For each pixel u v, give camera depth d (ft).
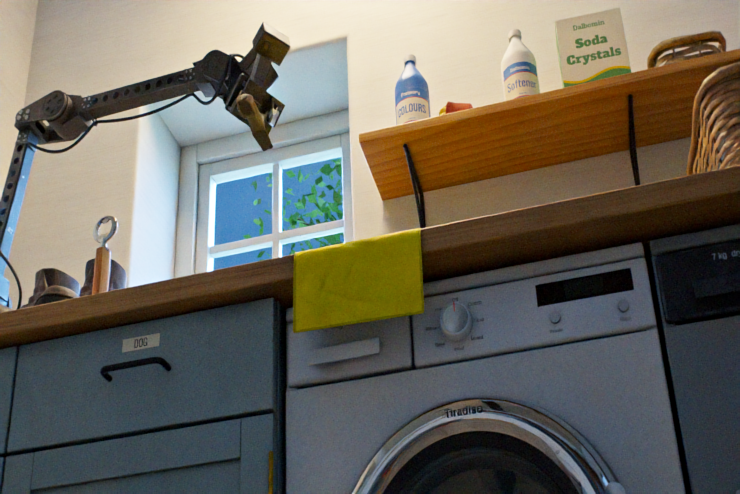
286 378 5.219
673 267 4.847
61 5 9.553
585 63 7.107
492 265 5.173
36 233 8.514
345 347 5.064
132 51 9.055
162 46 8.977
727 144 5.196
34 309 5.568
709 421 4.525
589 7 7.881
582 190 7.262
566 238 4.985
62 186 8.643
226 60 6.725
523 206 7.342
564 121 6.965
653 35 7.618
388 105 8.037
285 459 5.111
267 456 4.944
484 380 4.896
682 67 6.589
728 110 5.207
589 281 4.934
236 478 4.968
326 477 4.921
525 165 7.378
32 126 7.141
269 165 9.319
